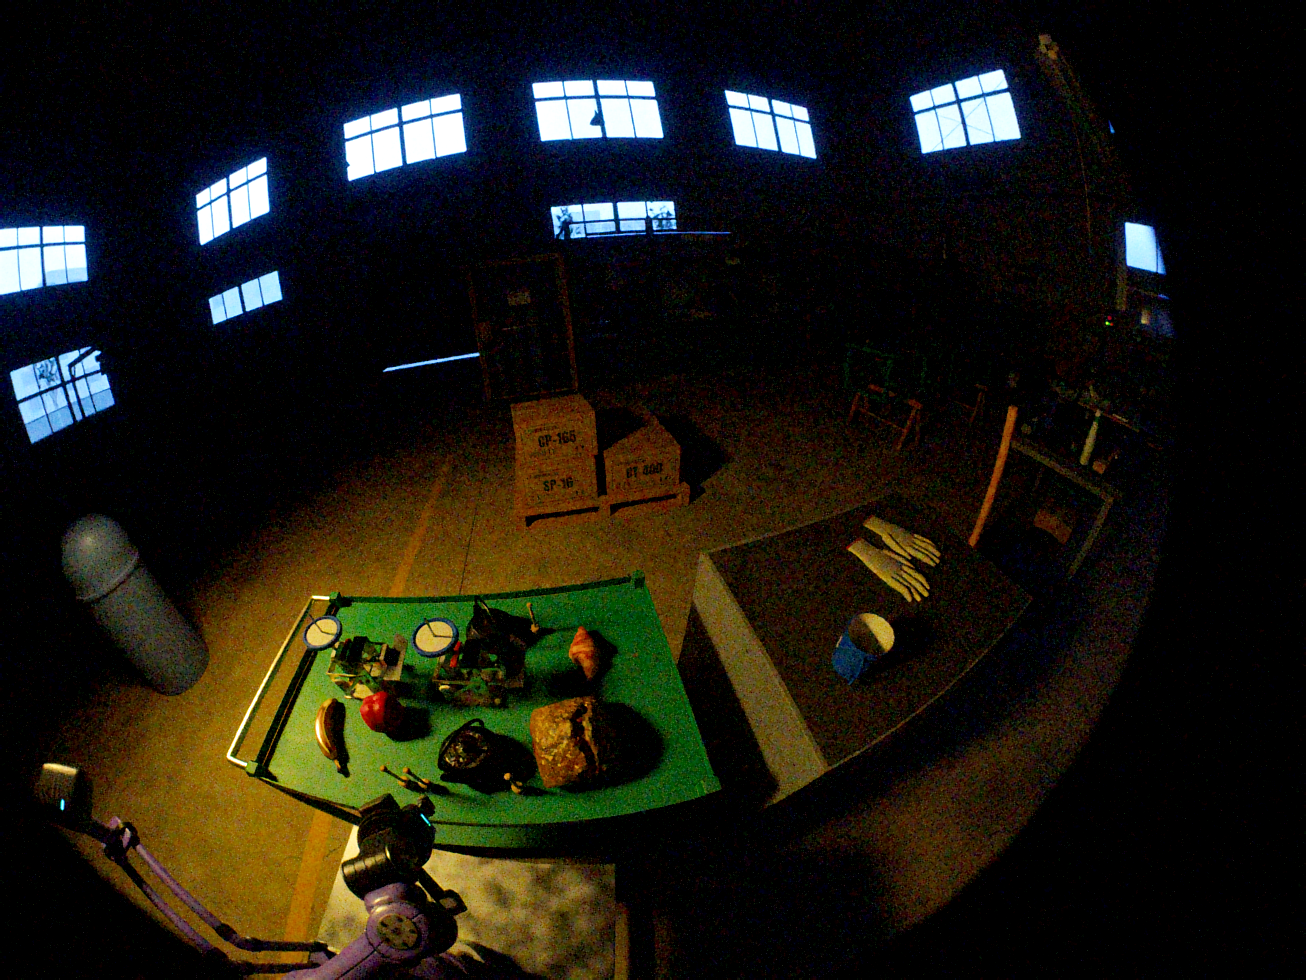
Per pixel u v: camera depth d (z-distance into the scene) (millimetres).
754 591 594
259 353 9040
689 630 825
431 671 639
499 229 8337
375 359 9350
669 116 7260
